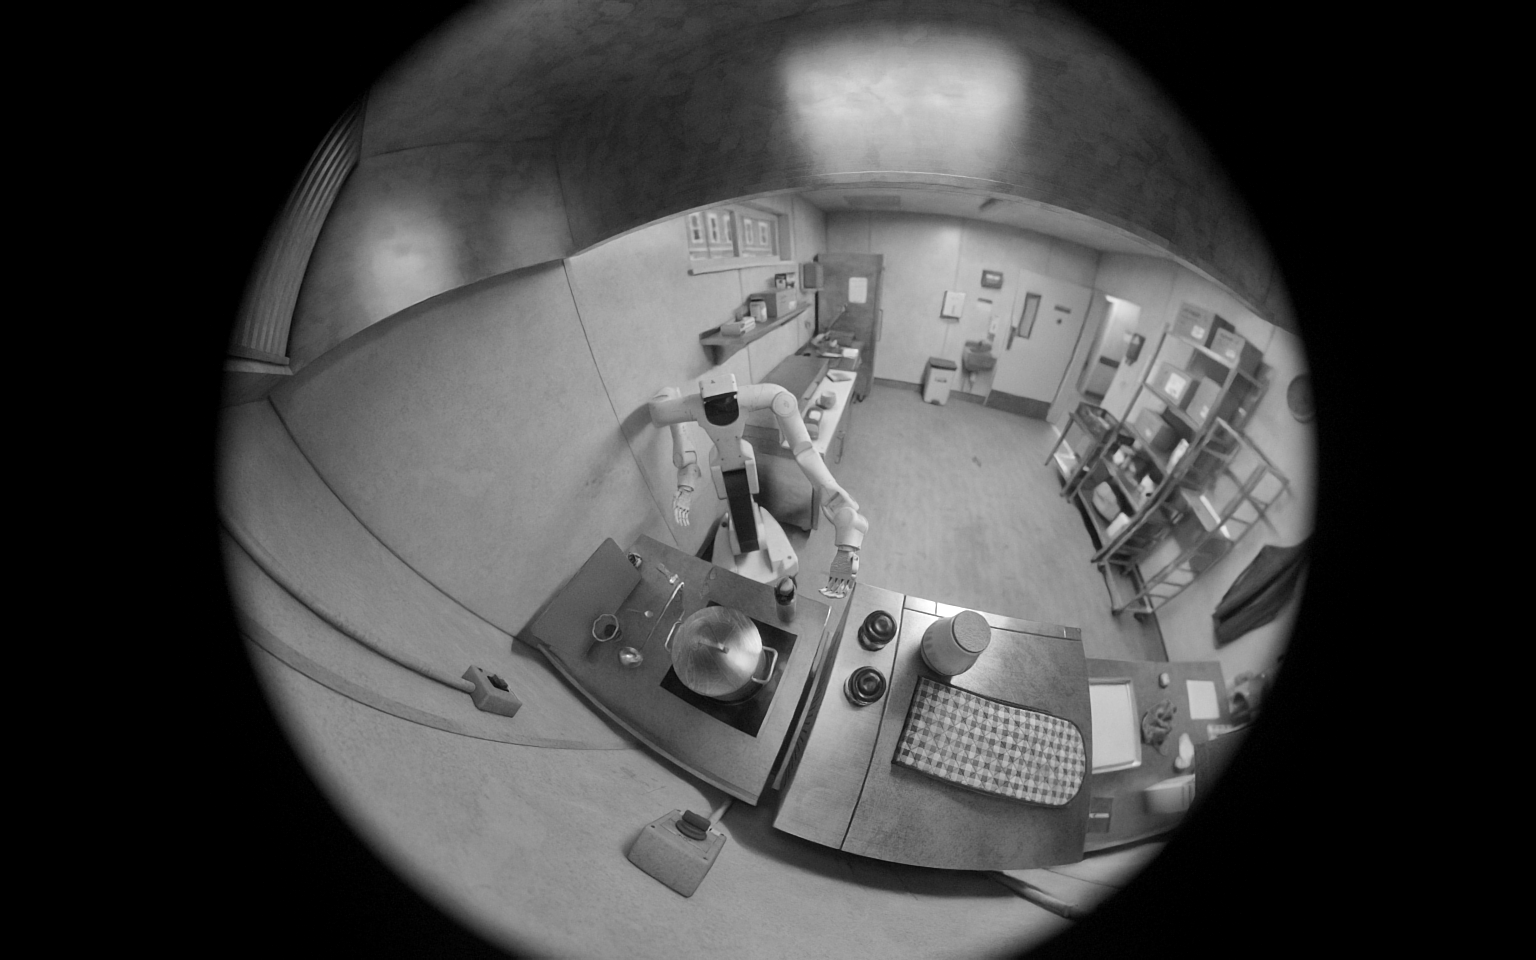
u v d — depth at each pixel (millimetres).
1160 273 901
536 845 95
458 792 89
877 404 3802
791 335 2741
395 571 331
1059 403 2986
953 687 408
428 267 312
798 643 811
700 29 171
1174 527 919
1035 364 2892
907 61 171
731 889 147
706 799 428
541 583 838
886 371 4109
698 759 552
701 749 575
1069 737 249
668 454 1428
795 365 2445
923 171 301
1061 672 369
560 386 806
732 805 447
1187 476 819
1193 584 653
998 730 318
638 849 155
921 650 467
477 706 247
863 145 307
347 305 176
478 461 596
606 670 746
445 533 516
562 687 645
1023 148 197
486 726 225
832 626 1626
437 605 415
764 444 1741
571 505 937
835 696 456
